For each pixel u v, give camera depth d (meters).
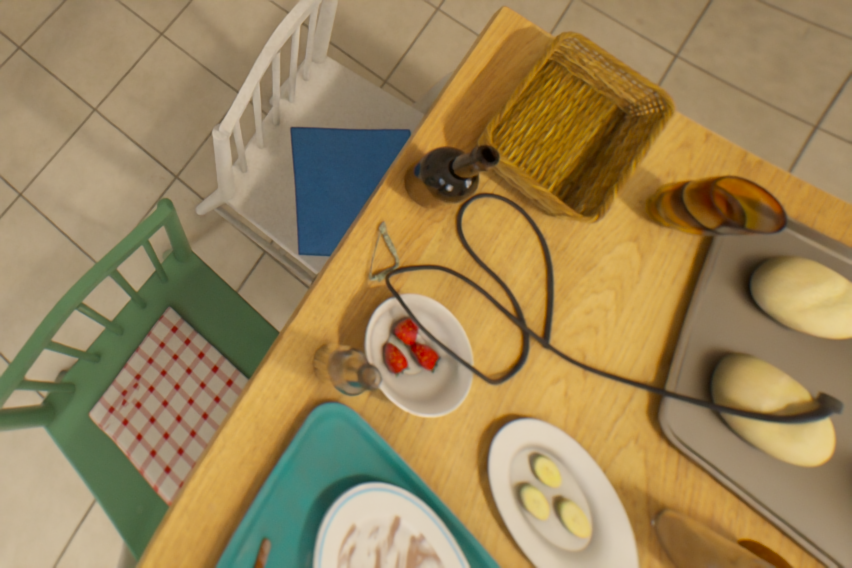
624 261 1.114
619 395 1.044
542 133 1.190
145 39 2.066
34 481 1.621
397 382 1.025
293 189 1.447
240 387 1.294
